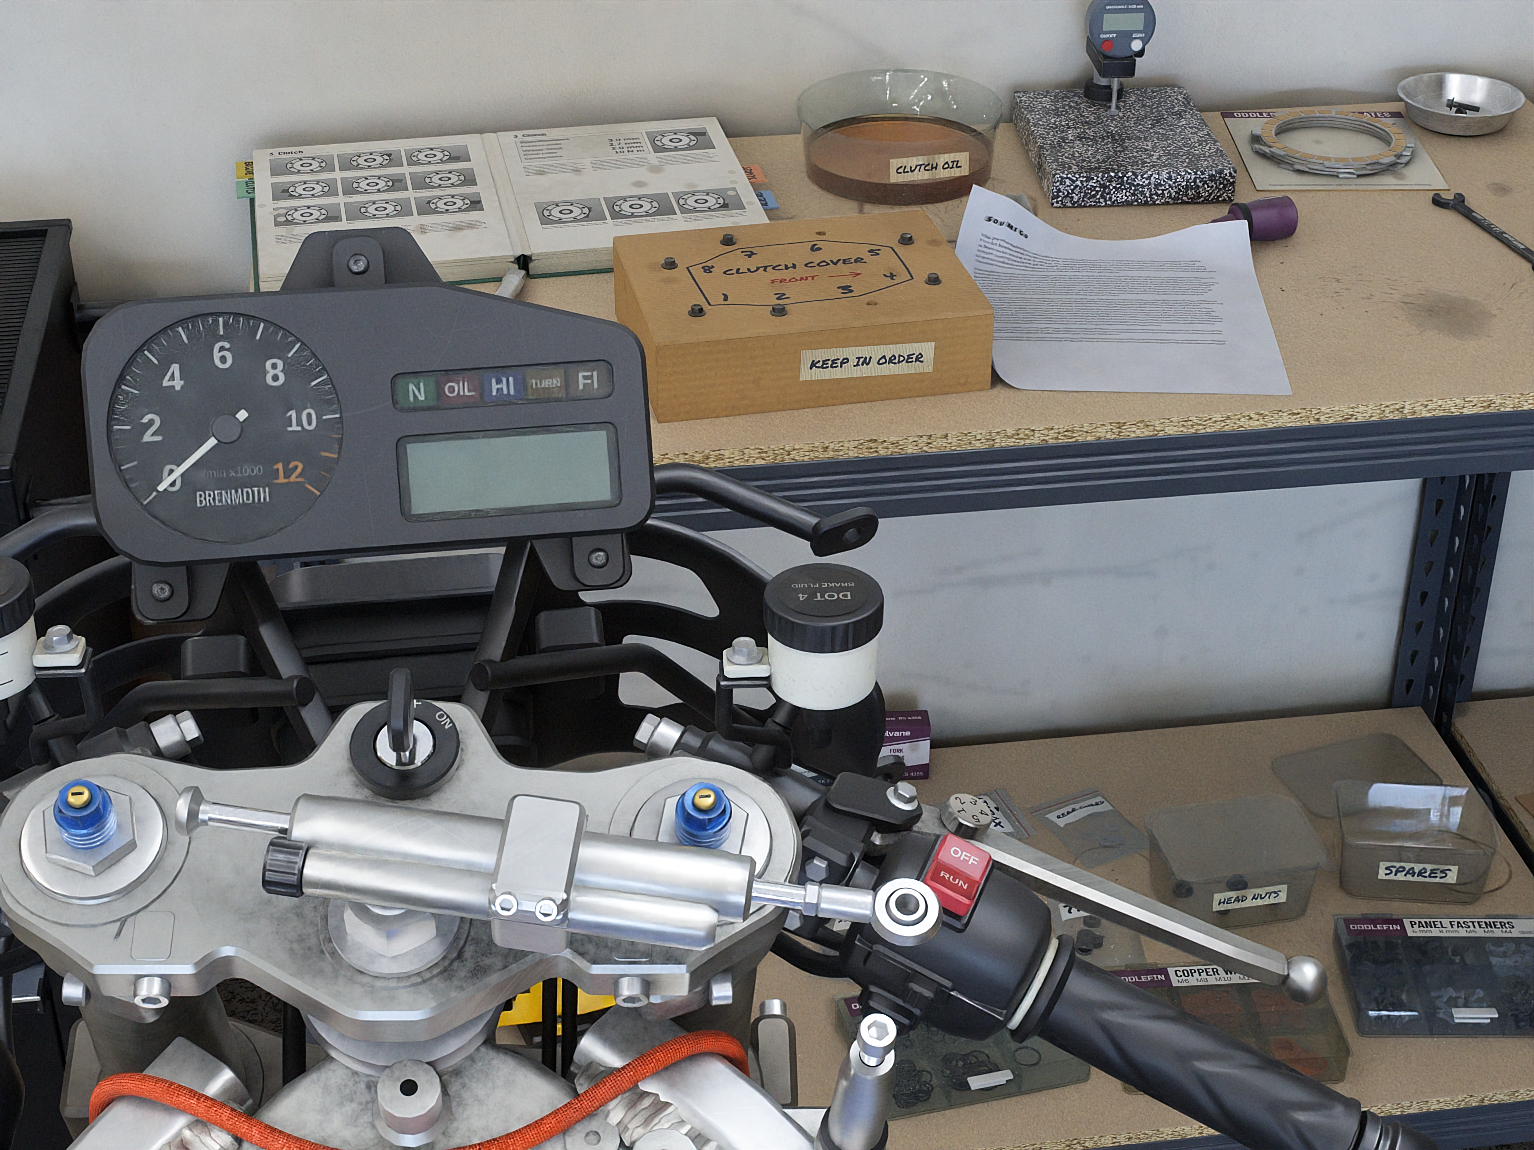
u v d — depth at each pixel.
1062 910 2.393
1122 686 2.663
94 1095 0.865
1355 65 2.324
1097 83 2.234
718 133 2.194
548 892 0.786
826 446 1.742
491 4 2.169
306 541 0.968
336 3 2.148
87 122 2.170
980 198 1.992
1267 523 2.581
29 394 1.872
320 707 1.019
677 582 2.509
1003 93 2.286
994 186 2.144
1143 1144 2.154
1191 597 2.616
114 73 2.151
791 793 0.926
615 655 1.077
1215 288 1.960
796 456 1.742
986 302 1.784
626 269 1.834
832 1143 0.830
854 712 1.108
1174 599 2.614
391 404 0.971
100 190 2.204
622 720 1.193
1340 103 2.343
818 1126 0.877
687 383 1.750
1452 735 2.690
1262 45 2.300
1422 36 2.319
